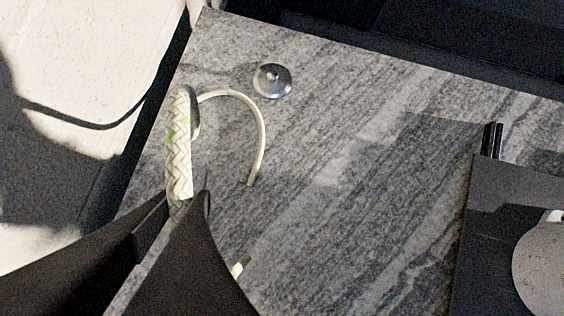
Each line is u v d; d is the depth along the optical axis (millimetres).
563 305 369
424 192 479
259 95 511
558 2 1038
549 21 1116
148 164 482
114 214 521
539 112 512
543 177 460
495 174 460
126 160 509
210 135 494
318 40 536
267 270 449
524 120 508
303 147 492
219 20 542
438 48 1418
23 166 319
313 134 497
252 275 447
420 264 454
